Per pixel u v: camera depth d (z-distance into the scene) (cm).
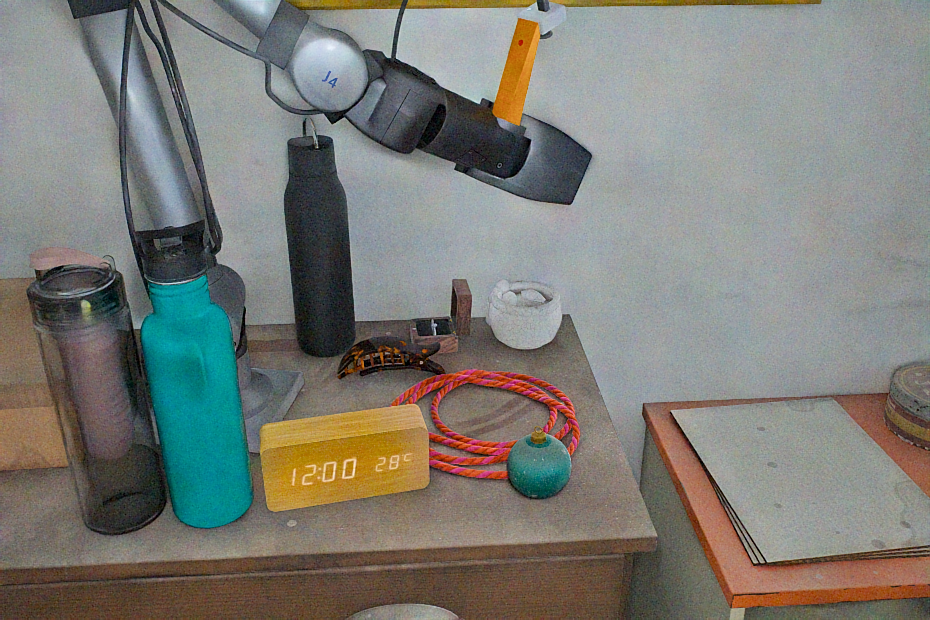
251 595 75.0
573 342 107.2
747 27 100.1
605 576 76.9
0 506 79.3
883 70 103.4
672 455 110.3
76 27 95.0
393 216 107.2
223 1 74.0
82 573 72.8
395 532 76.0
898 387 113.0
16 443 82.9
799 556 92.1
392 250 109.2
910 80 104.2
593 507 79.0
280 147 102.4
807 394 123.4
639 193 108.2
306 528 76.5
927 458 109.6
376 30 97.3
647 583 125.3
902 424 112.7
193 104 99.5
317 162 93.7
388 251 109.2
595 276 112.8
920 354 121.8
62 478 83.0
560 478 77.4
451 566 75.1
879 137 107.1
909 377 115.2
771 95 103.8
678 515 109.2
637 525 76.7
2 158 100.7
